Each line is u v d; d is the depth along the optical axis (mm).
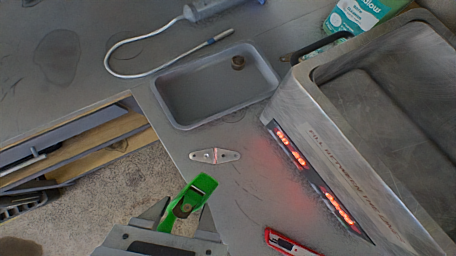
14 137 507
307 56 548
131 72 541
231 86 529
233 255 452
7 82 536
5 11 581
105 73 541
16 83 536
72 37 563
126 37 563
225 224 465
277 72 541
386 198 234
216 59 538
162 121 514
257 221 466
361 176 251
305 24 570
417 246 241
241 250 454
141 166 1350
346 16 479
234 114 517
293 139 380
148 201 1305
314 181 422
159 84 522
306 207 472
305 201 474
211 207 472
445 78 283
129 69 543
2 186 847
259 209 471
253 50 532
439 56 273
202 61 524
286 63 546
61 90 532
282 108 333
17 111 520
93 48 556
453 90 283
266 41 559
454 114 301
